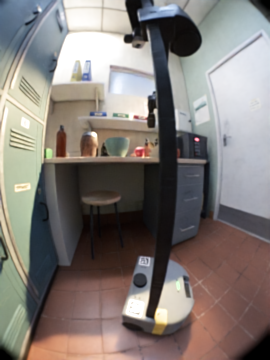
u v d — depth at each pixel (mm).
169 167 182
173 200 182
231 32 378
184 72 1360
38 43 227
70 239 664
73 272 508
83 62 1005
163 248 191
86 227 1100
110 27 955
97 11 664
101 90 926
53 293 329
